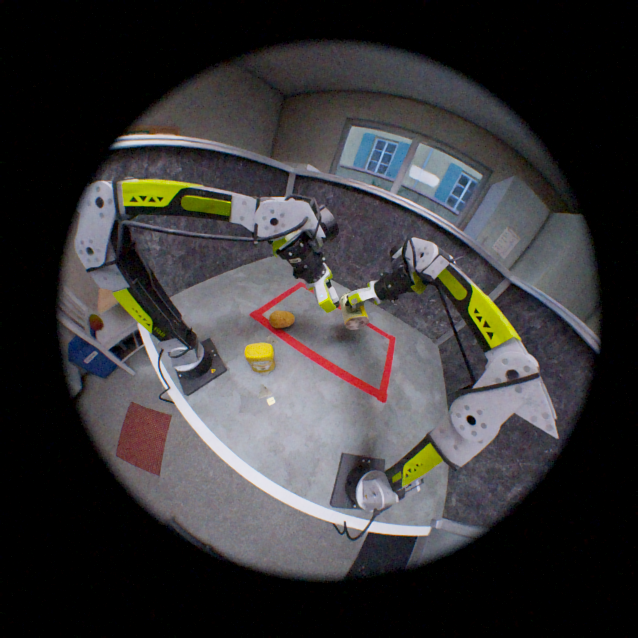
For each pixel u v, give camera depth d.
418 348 0.674
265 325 0.494
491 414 0.064
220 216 0.113
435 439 0.106
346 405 0.372
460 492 0.143
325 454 0.256
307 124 0.745
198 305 0.440
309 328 0.554
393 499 0.103
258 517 0.303
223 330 0.415
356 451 0.276
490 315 0.089
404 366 0.552
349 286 0.874
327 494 0.181
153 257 0.281
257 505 0.362
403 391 0.456
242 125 0.585
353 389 0.418
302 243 0.204
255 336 0.447
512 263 0.514
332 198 0.610
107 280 0.058
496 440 0.175
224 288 0.554
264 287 0.648
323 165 0.978
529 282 0.382
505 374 0.065
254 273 0.707
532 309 0.242
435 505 0.148
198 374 0.267
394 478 0.122
